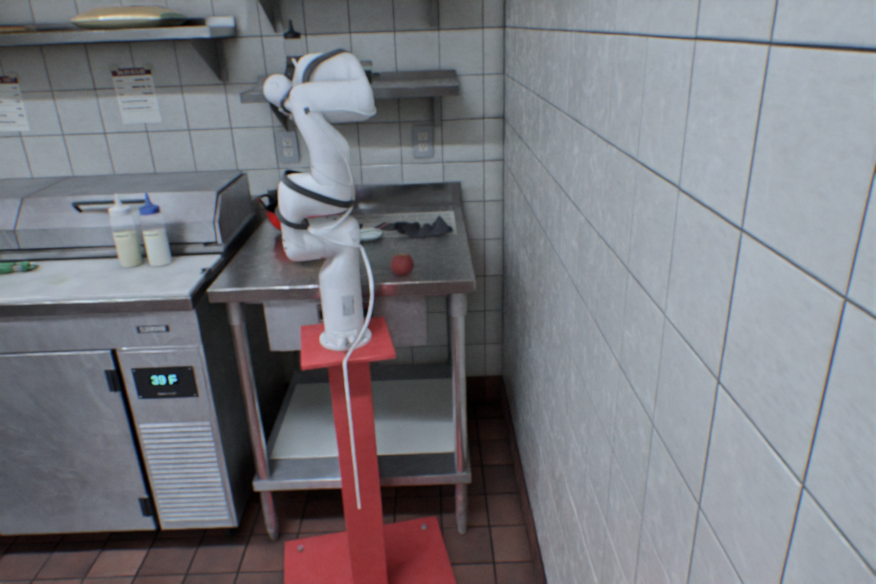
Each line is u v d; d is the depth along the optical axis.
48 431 1.856
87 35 1.970
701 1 0.639
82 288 1.736
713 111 0.621
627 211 0.909
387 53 2.286
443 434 2.204
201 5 2.219
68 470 1.909
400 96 2.070
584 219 1.170
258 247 2.050
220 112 2.357
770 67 0.516
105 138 2.388
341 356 1.519
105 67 2.292
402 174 2.457
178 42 2.264
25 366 1.774
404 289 1.738
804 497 0.490
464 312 1.807
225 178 2.129
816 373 0.468
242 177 2.198
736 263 0.589
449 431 2.219
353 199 1.446
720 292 0.621
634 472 0.923
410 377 2.574
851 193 0.422
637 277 0.875
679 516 0.752
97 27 2.004
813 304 0.469
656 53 0.770
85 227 1.928
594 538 1.186
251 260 1.937
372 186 2.398
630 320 0.915
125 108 2.342
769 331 0.532
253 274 1.826
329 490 2.344
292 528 2.173
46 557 2.092
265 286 1.738
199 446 1.884
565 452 1.433
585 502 1.250
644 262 0.843
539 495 1.849
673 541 0.775
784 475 0.517
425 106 2.358
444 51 2.286
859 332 0.419
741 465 0.591
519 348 2.176
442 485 2.347
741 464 0.591
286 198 1.374
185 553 2.086
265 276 1.808
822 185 0.453
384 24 2.250
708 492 0.667
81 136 2.383
